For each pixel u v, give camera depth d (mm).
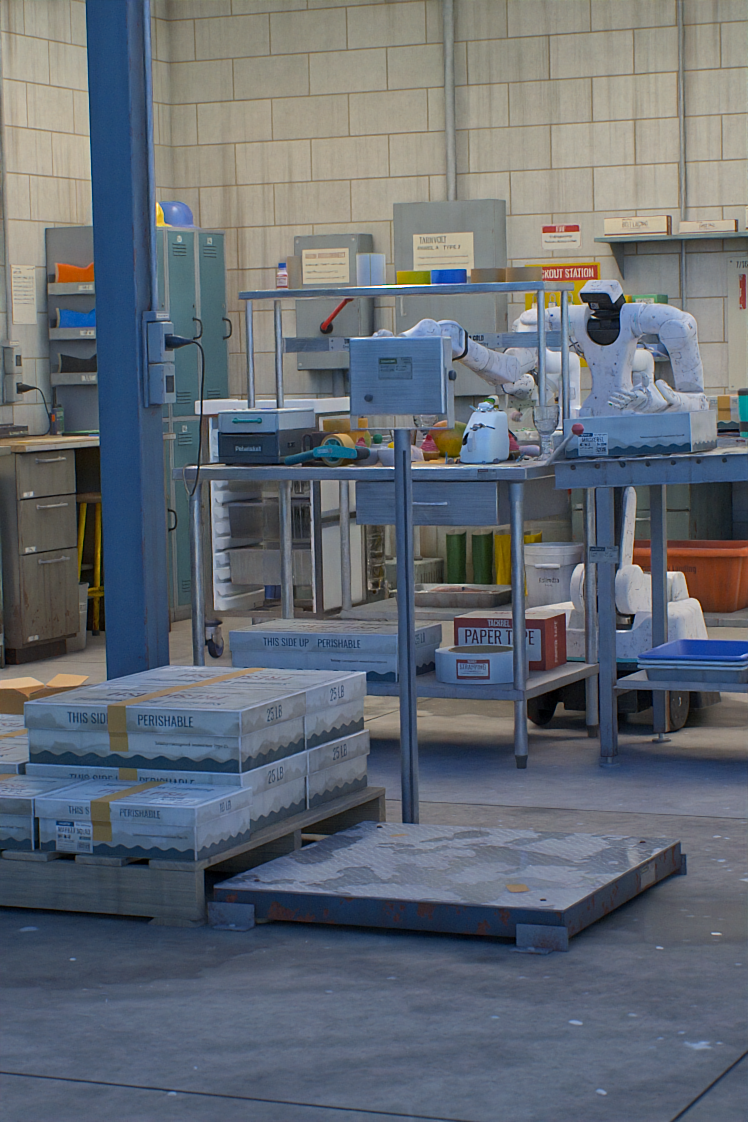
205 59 12756
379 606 10164
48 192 11801
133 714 5982
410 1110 4246
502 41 12133
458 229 12119
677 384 8339
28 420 11668
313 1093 4356
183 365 12039
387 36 12362
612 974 5128
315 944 5445
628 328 8284
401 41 12335
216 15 12712
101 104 7495
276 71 12609
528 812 6924
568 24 11997
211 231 12277
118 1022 4847
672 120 11838
